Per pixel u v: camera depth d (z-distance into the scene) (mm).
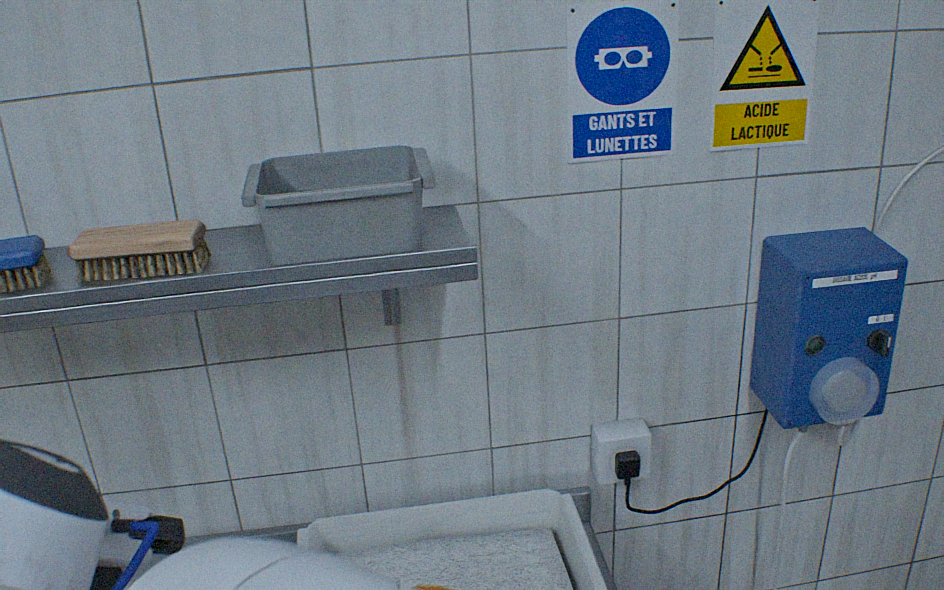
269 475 1416
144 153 1174
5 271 1100
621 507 1551
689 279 1380
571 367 1415
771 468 1567
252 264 1122
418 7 1149
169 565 350
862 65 1273
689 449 1520
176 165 1188
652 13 1194
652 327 1406
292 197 1037
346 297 1307
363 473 1441
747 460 1550
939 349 1515
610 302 1376
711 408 1490
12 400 1294
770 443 1542
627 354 1420
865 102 1298
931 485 1650
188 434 1363
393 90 1191
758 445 1492
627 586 1634
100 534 515
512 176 1267
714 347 1440
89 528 502
